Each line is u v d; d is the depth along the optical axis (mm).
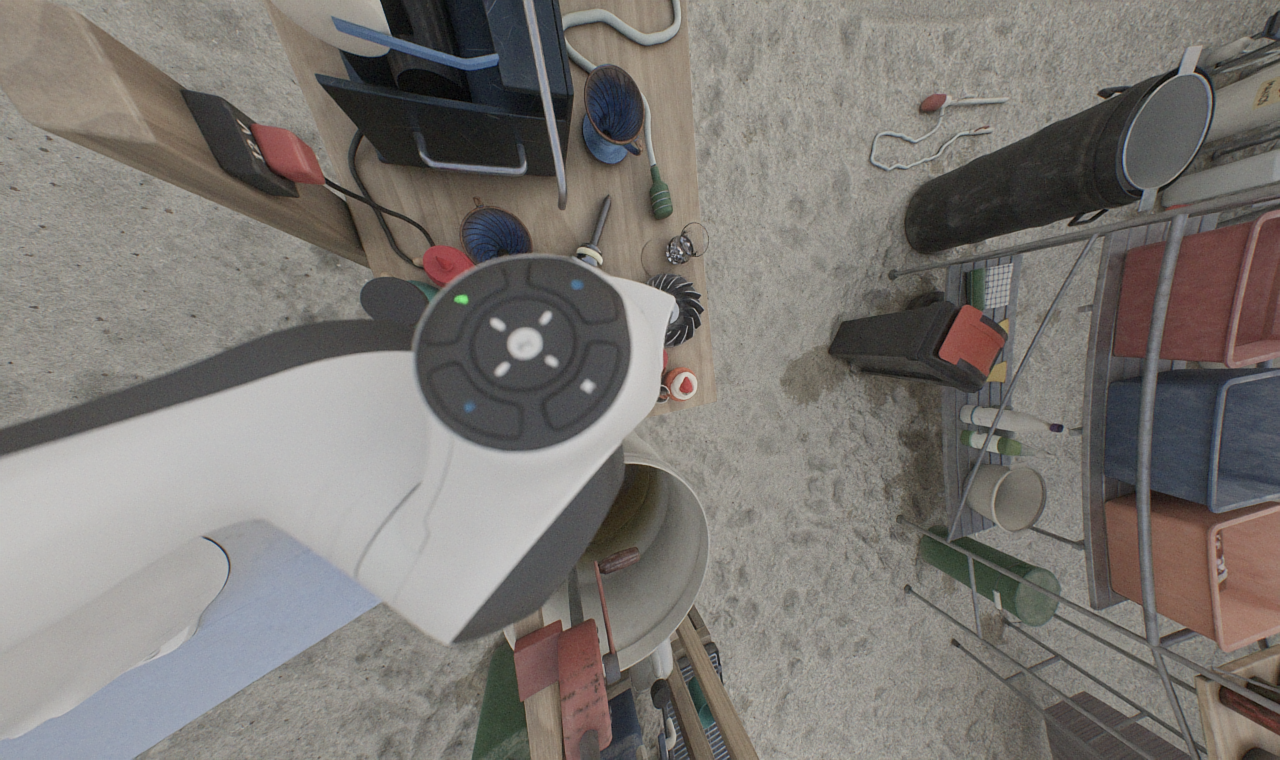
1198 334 1278
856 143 1712
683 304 670
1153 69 2245
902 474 2111
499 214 492
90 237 980
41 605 120
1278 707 1312
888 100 1738
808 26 1552
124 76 281
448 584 123
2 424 982
